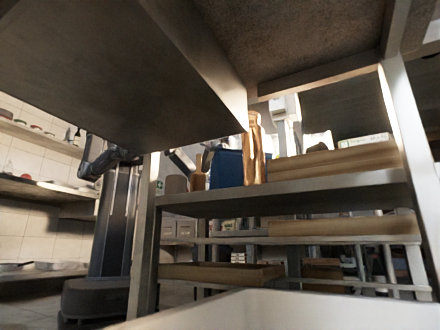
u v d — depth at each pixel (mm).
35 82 456
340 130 5115
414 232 508
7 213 2117
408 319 304
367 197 645
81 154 2639
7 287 2043
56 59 399
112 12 317
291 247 984
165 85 461
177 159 1551
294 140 3213
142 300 665
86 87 469
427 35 2638
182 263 935
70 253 2557
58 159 2587
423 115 4491
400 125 467
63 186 1978
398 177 506
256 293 408
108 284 1159
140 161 1475
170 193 827
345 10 459
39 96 499
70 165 2700
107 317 1052
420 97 3968
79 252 2646
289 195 634
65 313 995
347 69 558
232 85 578
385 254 1385
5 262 2055
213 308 309
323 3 446
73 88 472
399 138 469
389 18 439
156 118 579
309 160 662
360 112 4434
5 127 2061
